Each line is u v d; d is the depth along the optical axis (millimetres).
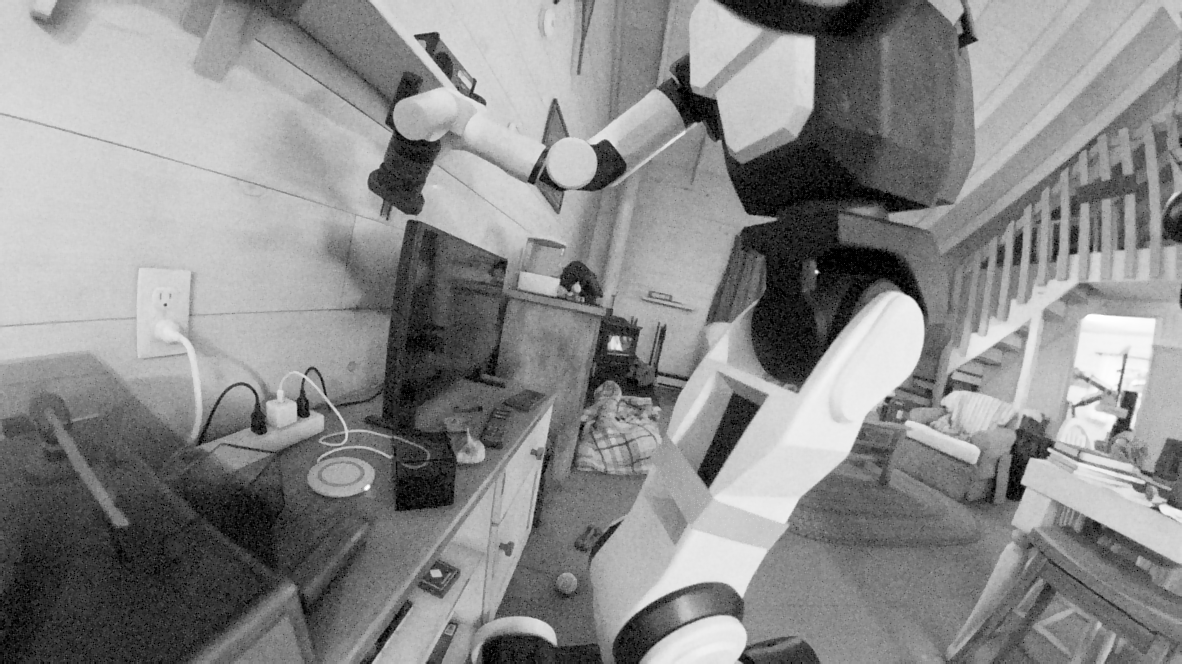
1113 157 1350
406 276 462
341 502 338
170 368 266
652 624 235
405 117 412
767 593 977
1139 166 1224
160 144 201
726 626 227
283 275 437
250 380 399
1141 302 1162
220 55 113
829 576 1066
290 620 129
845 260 385
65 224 122
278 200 394
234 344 364
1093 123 1305
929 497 1825
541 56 1211
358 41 364
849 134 200
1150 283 949
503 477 603
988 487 1787
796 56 204
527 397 900
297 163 407
